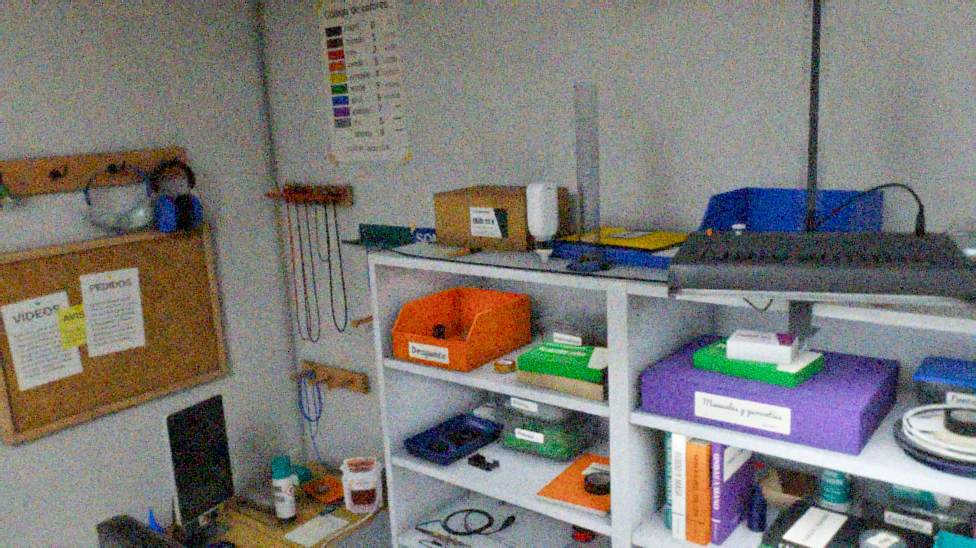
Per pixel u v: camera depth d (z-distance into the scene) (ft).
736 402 4.102
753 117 4.936
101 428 6.867
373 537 6.916
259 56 7.739
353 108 7.118
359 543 6.822
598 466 5.408
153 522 6.979
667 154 5.340
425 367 5.420
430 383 6.097
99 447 6.869
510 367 5.203
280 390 8.307
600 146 5.644
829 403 3.845
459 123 6.401
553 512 4.962
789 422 3.952
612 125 5.553
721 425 4.181
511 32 5.920
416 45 6.519
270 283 8.085
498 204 5.379
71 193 6.492
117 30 6.657
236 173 7.662
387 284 5.644
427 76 6.512
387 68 6.765
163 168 7.012
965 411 3.795
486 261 5.083
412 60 6.578
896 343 4.602
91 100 6.546
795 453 3.908
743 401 4.078
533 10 5.764
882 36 4.408
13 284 6.174
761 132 4.924
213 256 7.553
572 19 5.582
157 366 7.166
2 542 6.330
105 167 6.627
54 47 6.288
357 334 7.710
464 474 5.477
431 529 6.033
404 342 5.552
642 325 4.492
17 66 6.095
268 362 8.156
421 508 6.151
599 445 5.826
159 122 7.016
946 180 4.354
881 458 3.757
